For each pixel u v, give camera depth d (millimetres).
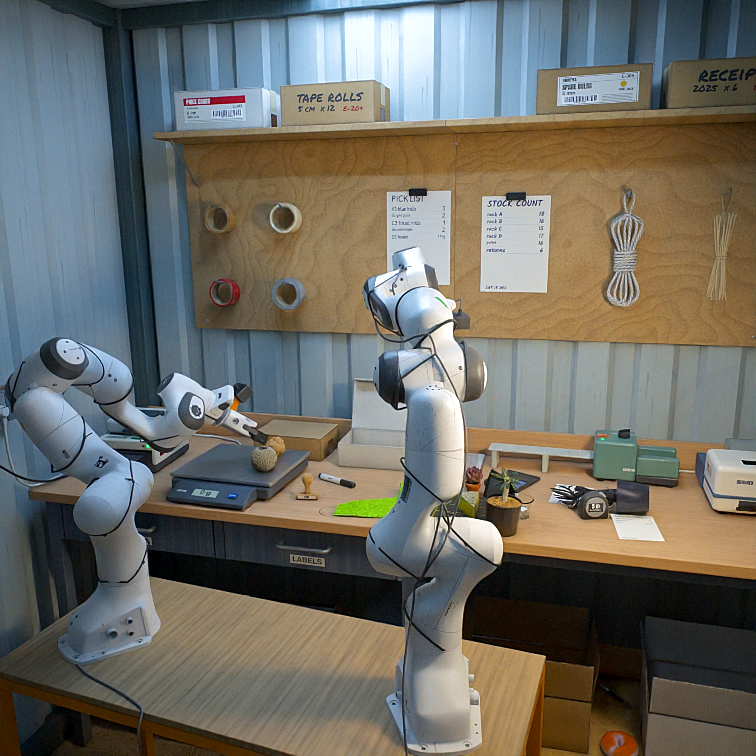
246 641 1637
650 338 2208
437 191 2279
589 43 2097
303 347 2535
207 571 2876
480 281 2307
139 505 1624
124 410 1860
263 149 2402
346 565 1911
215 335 2616
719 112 1862
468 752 1289
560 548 1703
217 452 2241
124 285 2612
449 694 1320
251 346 2588
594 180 2152
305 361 2544
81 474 1605
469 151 2228
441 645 1343
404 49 2226
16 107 2075
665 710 1873
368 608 2448
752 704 1788
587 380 2299
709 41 2021
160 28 2425
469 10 2152
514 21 2141
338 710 1405
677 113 1888
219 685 1484
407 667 1376
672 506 1933
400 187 2309
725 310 2135
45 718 2315
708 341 2166
